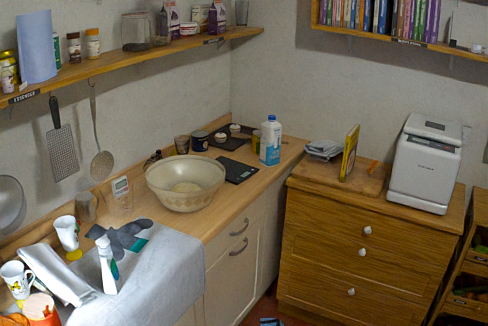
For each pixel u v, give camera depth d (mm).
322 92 1894
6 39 961
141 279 1089
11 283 874
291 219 1762
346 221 1615
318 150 1768
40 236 1176
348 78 1795
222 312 1647
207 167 1526
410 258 1516
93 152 1412
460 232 1336
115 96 1440
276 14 1850
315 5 1519
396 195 1483
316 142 1864
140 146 1643
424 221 1406
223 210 1439
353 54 1734
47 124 1190
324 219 1669
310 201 1672
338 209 1613
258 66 2020
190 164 1546
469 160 1614
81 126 1328
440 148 1338
